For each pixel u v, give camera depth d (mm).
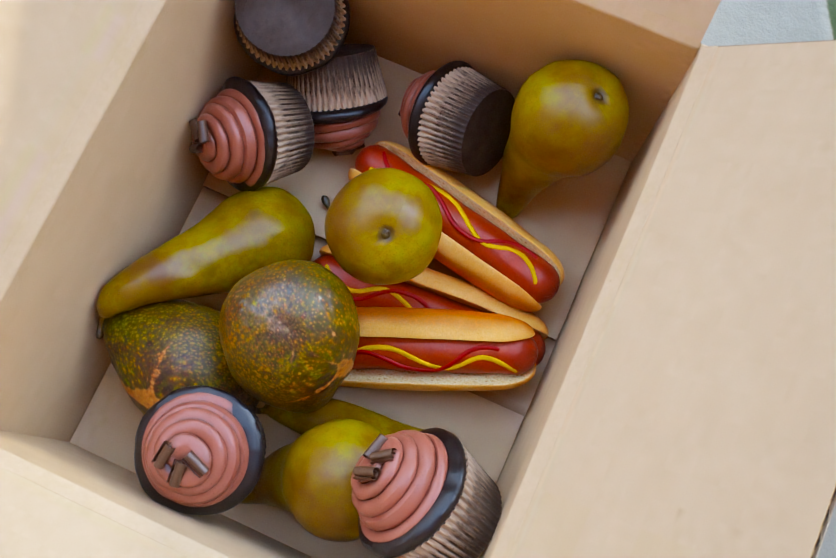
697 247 418
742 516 353
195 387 496
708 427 377
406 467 438
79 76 453
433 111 569
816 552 334
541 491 415
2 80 432
